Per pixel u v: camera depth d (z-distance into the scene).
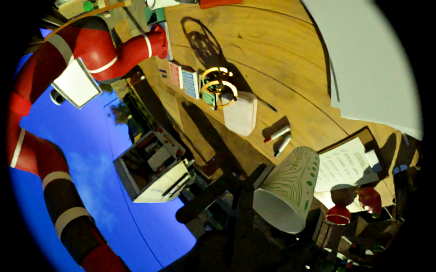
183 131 4.019
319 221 0.062
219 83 0.265
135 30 1.803
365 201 0.123
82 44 0.121
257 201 0.134
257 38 0.208
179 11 0.263
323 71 0.153
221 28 0.243
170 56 0.473
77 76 0.218
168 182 4.552
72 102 0.257
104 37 0.173
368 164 0.133
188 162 5.232
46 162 0.084
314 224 0.062
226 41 0.267
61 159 0.132
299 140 0.307
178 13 0.272
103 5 1.412
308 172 0.097
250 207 0.073
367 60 0.053
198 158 5.203
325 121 0.210
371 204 0.100
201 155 4.412
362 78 0.075
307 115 0.243
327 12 0.062
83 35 0.107
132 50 0.339
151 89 3.823
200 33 0.296
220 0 0.168
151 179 3.707
